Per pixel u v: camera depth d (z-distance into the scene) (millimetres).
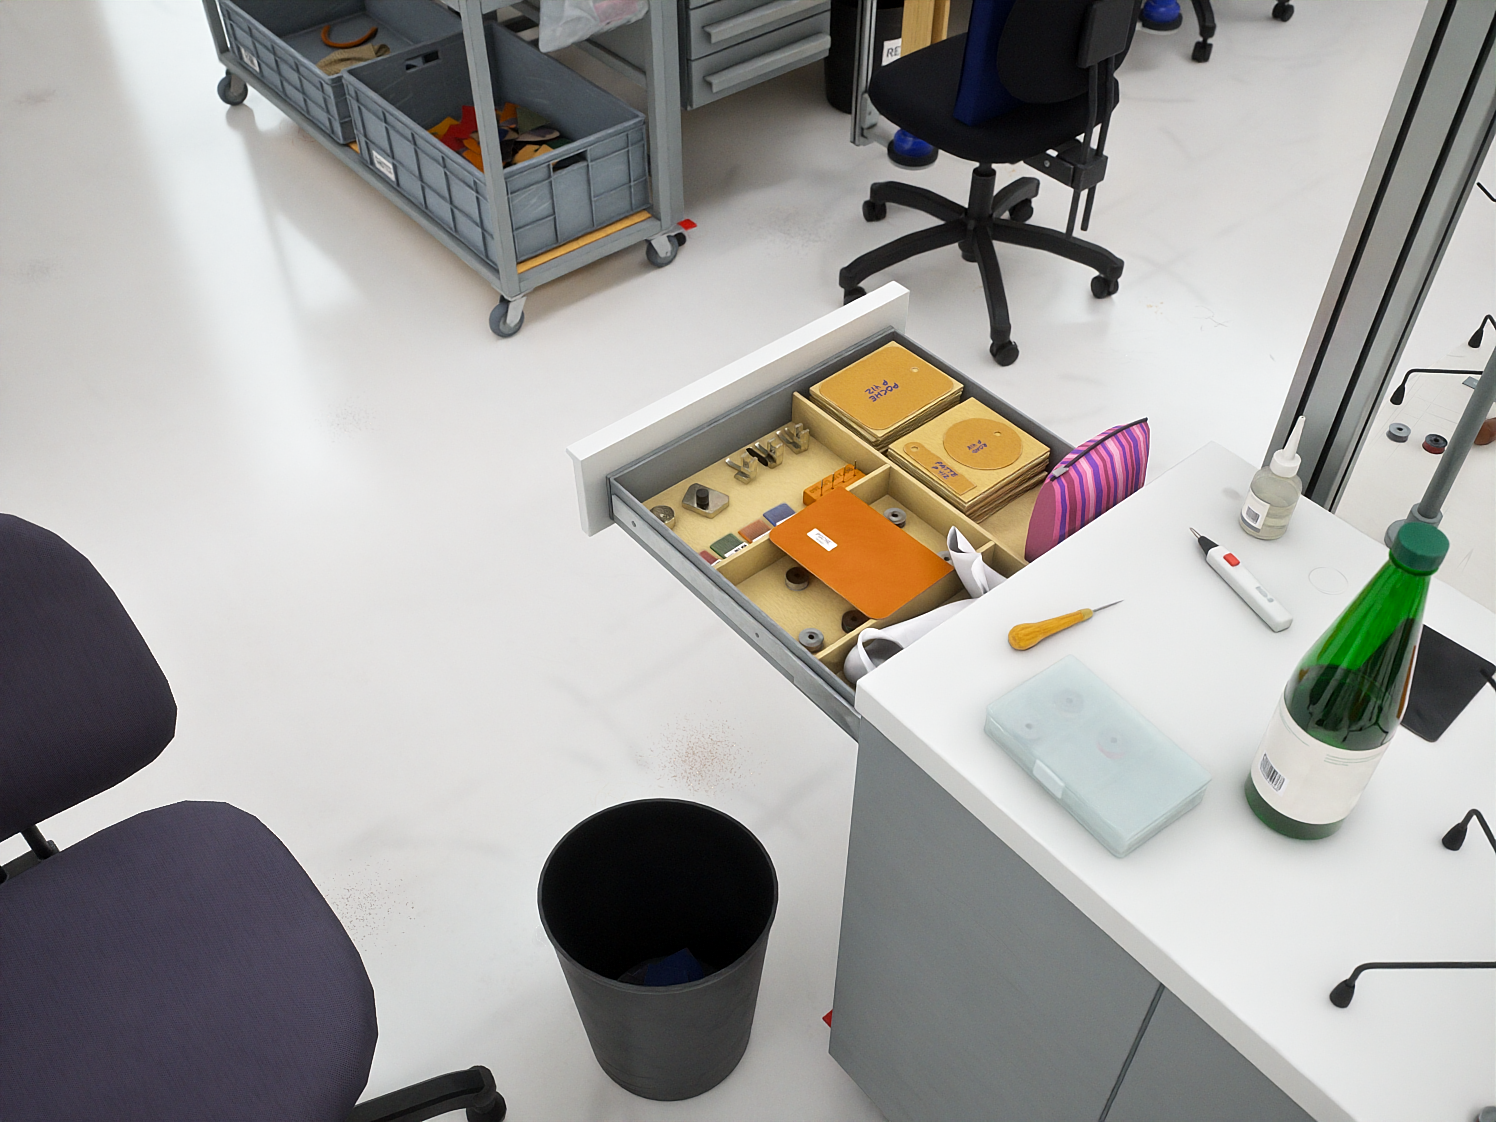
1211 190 3375
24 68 3810
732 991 1594
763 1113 1787
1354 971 973
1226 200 3343
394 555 2494
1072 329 2976
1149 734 1170
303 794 2132
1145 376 2863
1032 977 1219
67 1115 1220
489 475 2645
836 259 3162
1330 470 1422
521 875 2033
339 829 2088
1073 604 1274
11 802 1295
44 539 1194
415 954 1943
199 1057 1257
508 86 3287
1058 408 2790
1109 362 2896
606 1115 1785
